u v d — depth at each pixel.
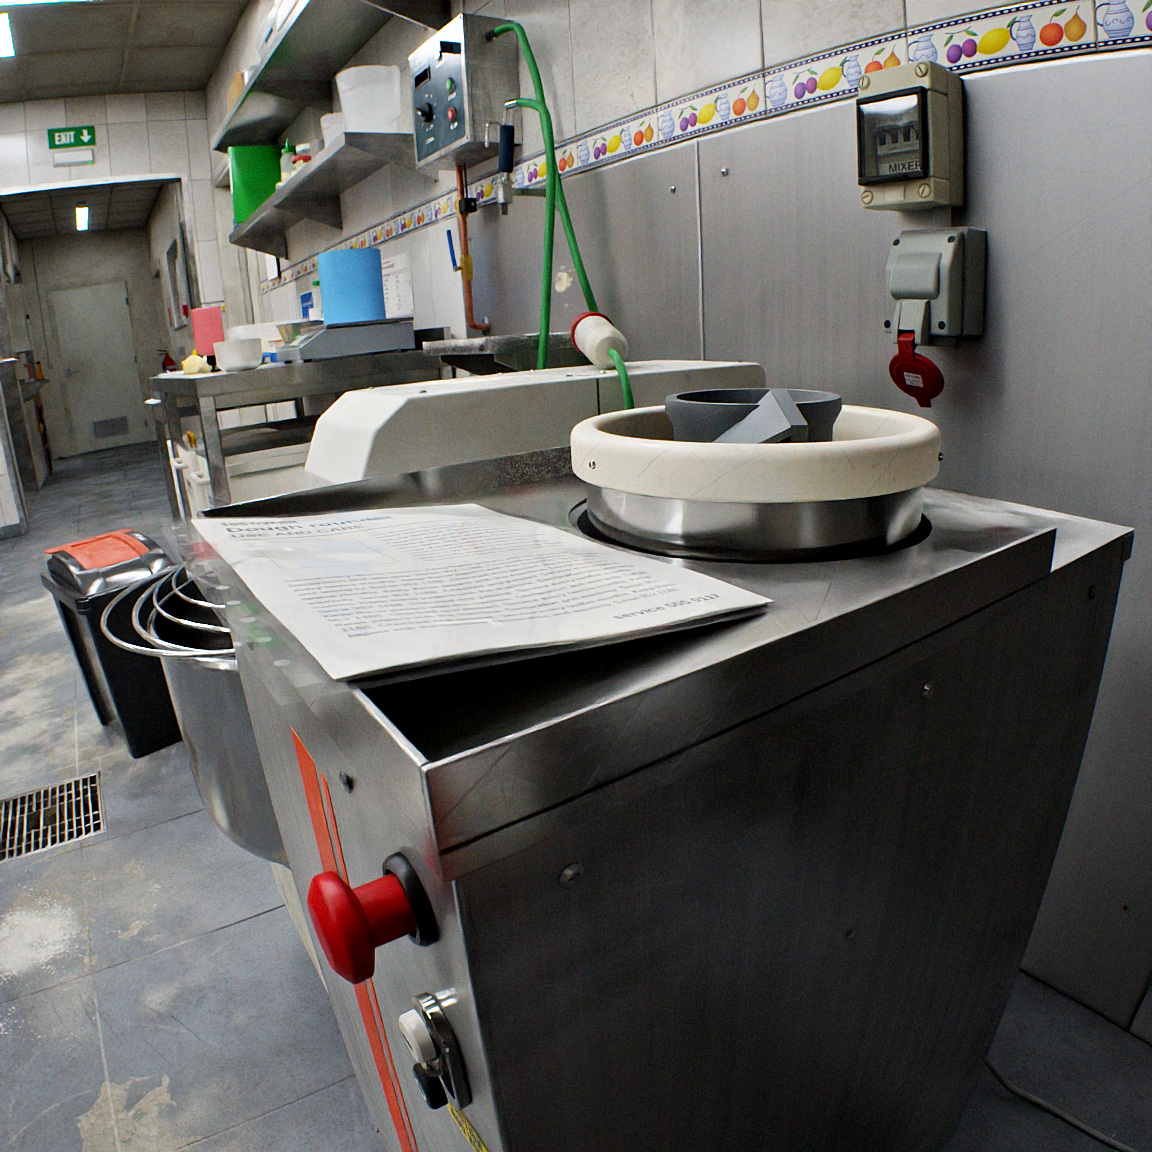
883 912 0.387
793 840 0.311
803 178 1.031
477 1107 0.281
